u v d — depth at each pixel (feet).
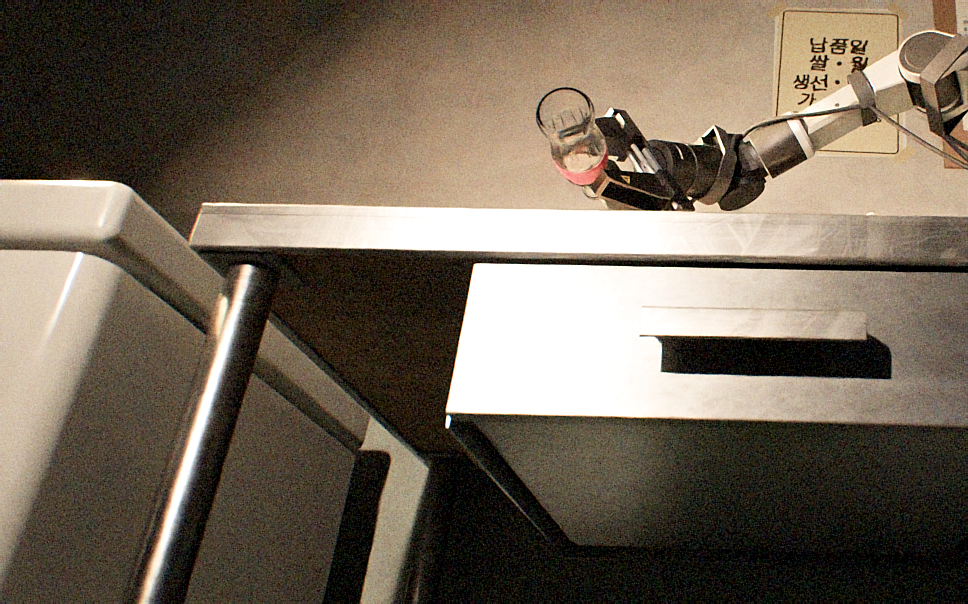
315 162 5.097
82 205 2.498
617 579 4.067
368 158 5.101
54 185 2.534
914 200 4.906
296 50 5.459
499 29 5.498
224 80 5.369
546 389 2.352
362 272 2.637
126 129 5.225
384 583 4.080
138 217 2.581
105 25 5.578
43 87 5.374
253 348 2.502
